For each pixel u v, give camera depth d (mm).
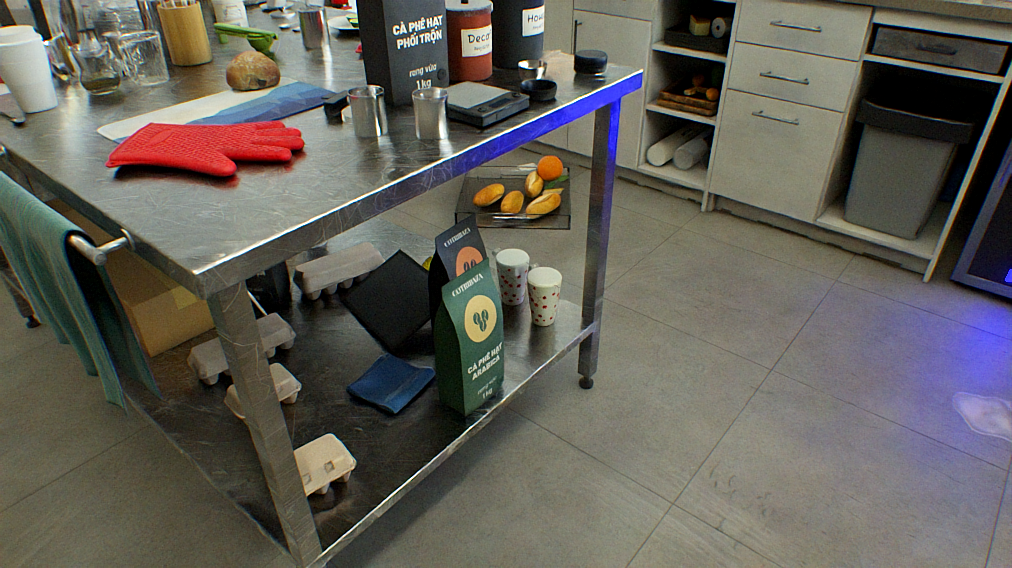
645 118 2714
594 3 2601
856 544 1422
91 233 1786
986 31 1842
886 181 2239
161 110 1177
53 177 952
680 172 2767
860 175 2286
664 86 2745
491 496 1541
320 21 1515
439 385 1428
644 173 2871
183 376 1540
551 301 1634
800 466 1603
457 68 1286
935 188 2156
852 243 2418
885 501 1513
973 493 1527
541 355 1592
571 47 2764
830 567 1377
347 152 1012
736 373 1886
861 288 2234
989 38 1845
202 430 1397
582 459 1630
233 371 892
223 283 766
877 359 1928
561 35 2766
